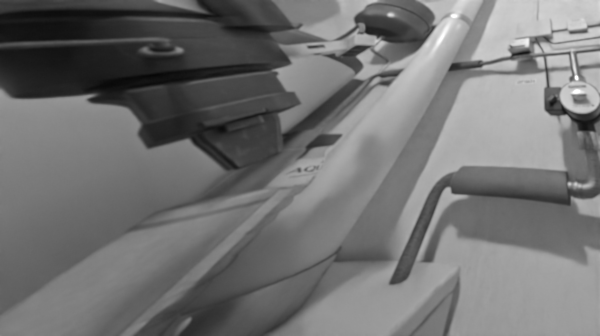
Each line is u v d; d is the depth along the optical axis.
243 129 0.240
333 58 0.707
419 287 0.348
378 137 0.428
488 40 0.919
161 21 0.231
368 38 0.327
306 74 0.649
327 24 1.158
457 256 0.414
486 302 0.374
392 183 0.542
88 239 0.486
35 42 0.211
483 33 0.981
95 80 0.212
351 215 0.382
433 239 0.441
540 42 0.800
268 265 0.330
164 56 0.223
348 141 0.419
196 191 0.570
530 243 0.393
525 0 1.136
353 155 0.401
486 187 0.389
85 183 0.463
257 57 0.254
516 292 0.369
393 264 0.413
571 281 0.359
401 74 0.548
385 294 0.344
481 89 0.690
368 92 0.861
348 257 0.473
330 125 0.771
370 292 0.353
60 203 0.456
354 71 0.808
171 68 0.223
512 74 0.703
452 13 0.776
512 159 0.490
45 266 0.471
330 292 0.370
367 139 0.420
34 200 0.445
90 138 0.463
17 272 0.457
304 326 0.319
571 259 0.370
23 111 0.446
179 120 0.211
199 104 0.223
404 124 0.466
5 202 0.435
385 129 0.439
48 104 0.455
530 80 0.657
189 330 0.304
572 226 0.390
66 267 0.489
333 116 0.738
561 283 0.361
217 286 0.321
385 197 0.524
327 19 1.163
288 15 1.050
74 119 0.460
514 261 0.387
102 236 0.496
